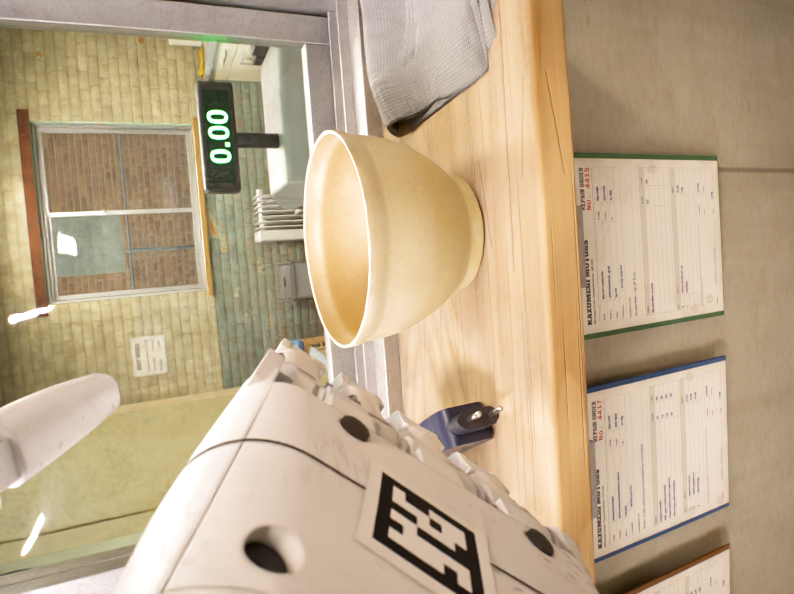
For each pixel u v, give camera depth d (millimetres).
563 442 335
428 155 452
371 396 143
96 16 490
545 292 329
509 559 76
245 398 83
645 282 665
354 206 457
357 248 467
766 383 813
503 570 71
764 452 816
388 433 103
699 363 712
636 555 702
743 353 787
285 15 563
